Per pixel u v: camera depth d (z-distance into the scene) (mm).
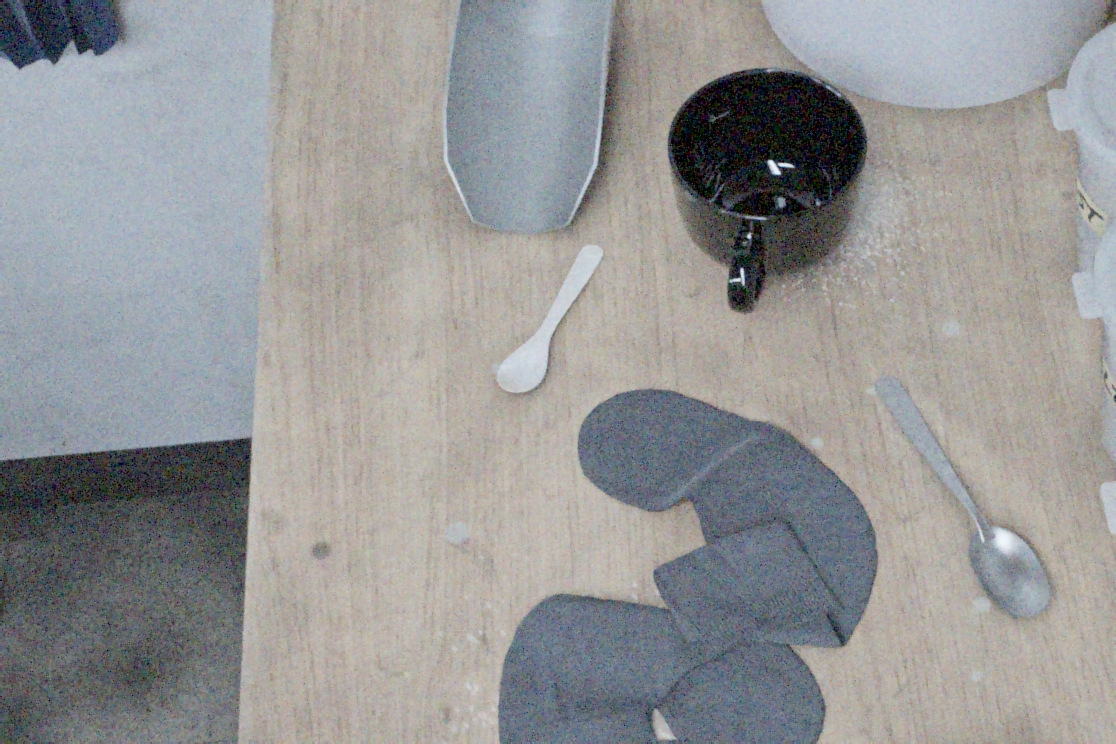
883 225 1183
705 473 1062
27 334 1838
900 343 1137
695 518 1073
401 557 1060
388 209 1190
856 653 1029
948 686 1019
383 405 1113
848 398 1116
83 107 1586
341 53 1259
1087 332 1141
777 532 1057
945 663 1026
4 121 1590
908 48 1185
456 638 1034
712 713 1007
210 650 2010
